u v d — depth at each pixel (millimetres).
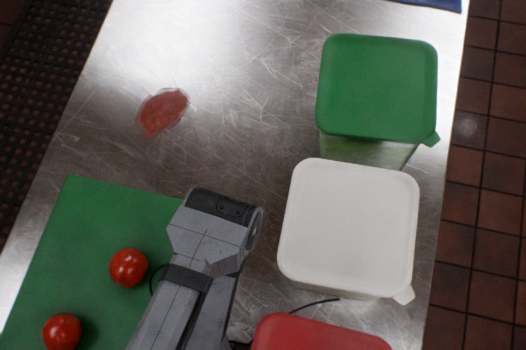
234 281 635
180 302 476
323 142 849
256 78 1038
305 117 1001
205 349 675
